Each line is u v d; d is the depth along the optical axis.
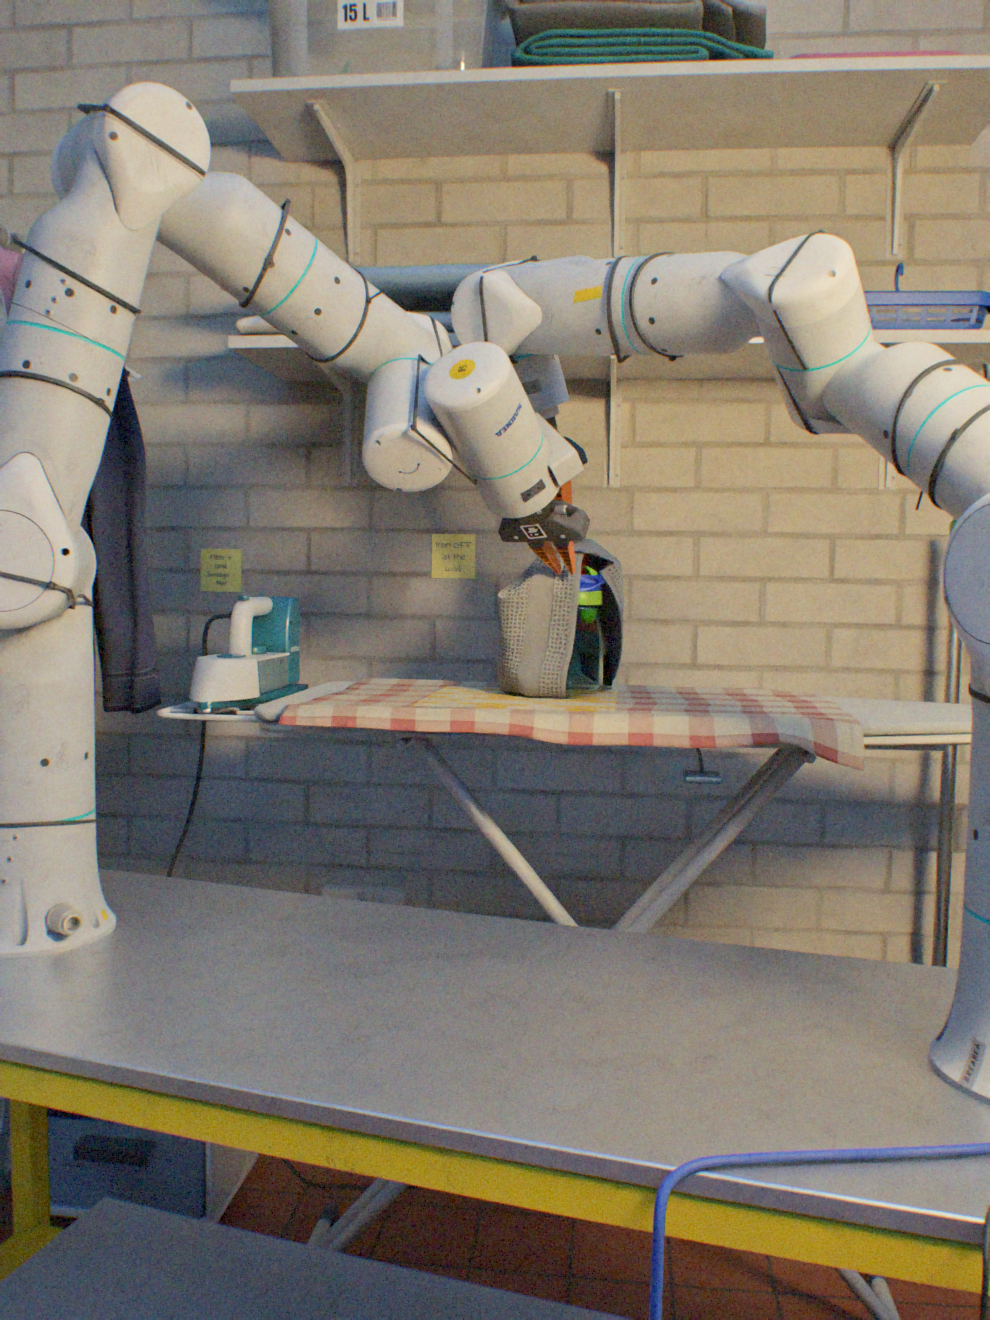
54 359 0.904
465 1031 0.825
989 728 0.733
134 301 0.953
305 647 1.867
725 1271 1.572
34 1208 1.293
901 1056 0.788
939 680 1.747
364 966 0.961
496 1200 0.672
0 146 1.876
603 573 1.401
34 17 1.854
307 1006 0.868
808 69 1.457
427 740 1.439
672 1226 0.637
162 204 0.932
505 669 1.432
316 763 1.877
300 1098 0.712
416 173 1.795
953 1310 1.483
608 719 1.219
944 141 1.677
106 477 1.543
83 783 1.016
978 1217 0.583
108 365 0.938
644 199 1.755
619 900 1.830
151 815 1.919
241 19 1.813
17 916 0.975
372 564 1.844
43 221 0.909
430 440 1.136
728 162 1.736
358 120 1.646
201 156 0.941
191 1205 1.625
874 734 1.231
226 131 1.827
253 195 1.052
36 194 1.873
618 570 1.404
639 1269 1.575
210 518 1.872
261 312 1.117
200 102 1.830
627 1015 0.860
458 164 1.786
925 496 1.732
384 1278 1.067
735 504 1.768
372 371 1.208
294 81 1.539
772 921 1.803
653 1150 0.653
